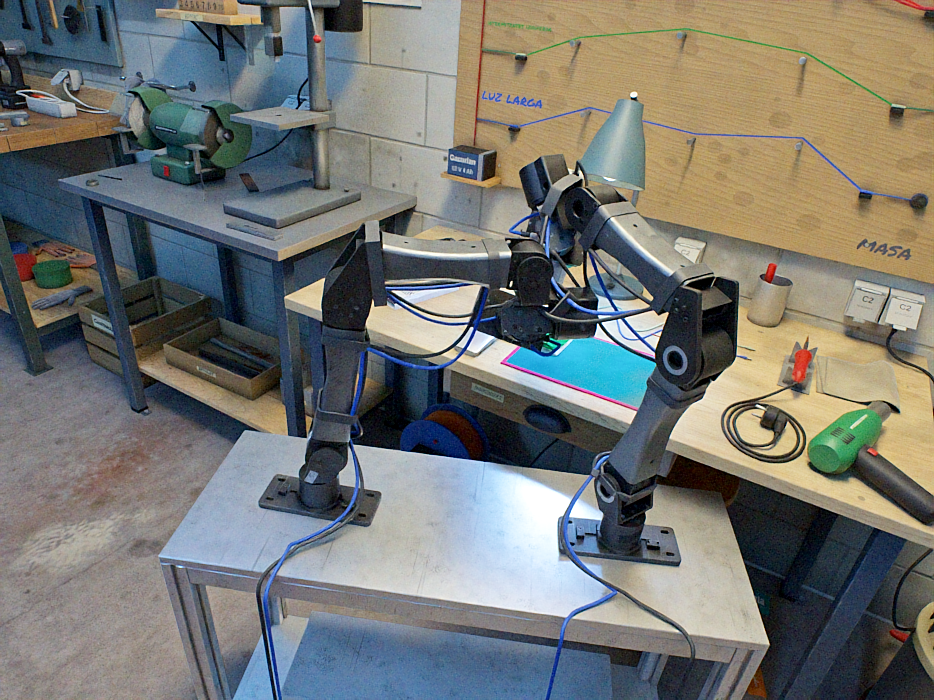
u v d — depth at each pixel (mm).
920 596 1629
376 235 806
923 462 1060
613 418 1118
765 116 1347
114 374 2499
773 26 1272
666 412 826
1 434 2142
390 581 919
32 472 1996
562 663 1279
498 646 1304
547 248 918
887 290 1355
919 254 1304
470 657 1278
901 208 1288
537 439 2081
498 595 910
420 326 1360
